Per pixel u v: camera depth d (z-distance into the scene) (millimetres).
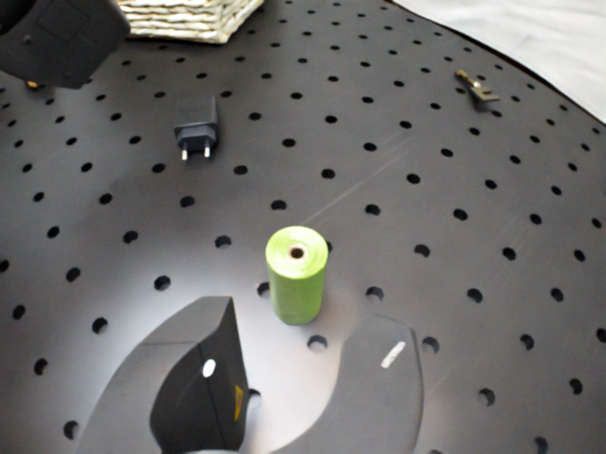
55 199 303
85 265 267
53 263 266
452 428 209
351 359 112
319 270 202
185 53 446
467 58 467
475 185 328
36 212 294
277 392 222
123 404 92
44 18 183
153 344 116
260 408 216
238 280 266
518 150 360
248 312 252
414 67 441
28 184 313
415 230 296
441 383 226
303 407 217
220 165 330
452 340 244
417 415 92
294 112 377
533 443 210
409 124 377
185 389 114
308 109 380
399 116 380
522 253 286
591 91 405
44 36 191
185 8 418
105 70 426
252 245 283
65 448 189
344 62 438
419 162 341
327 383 226
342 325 249
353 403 95
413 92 407
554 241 294
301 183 321
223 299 148
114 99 389
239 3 459
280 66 428
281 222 297
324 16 516
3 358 217
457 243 290
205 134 324
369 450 82
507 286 269
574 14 375
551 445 198
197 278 265
